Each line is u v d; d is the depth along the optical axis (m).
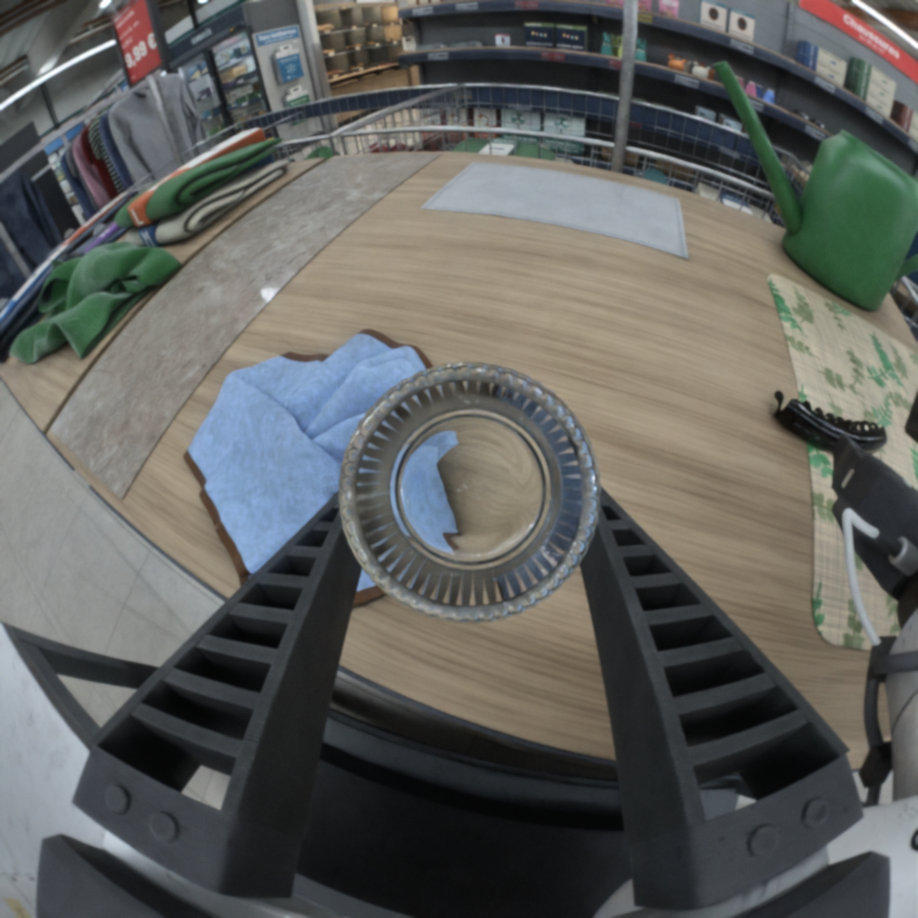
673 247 0.402
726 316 0.335
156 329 0.395
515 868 0.406
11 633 0.172
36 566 1.044
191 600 0.998
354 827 0.458
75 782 0.110
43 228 0.775
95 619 0.945
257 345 0.350
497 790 0.565
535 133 0.559
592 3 1.195
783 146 1.570
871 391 0.276
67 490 1.247
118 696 0.807
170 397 0.325
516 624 0.211
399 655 0.206
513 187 0.498
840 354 0.304
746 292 0.357
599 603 0.072
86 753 0.127
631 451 0.263
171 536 0.250
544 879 0.386
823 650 0.170
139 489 0.274
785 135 1.490
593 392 0.291
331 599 0.070
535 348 0.318
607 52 1.478
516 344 0.322
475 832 0.453
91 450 0.302
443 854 0.430
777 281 0.371
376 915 0.112
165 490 0.272
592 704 0.183
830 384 0.283
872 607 0.173
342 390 0.252
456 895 0.378
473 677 0.197
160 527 0.255
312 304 0.375
